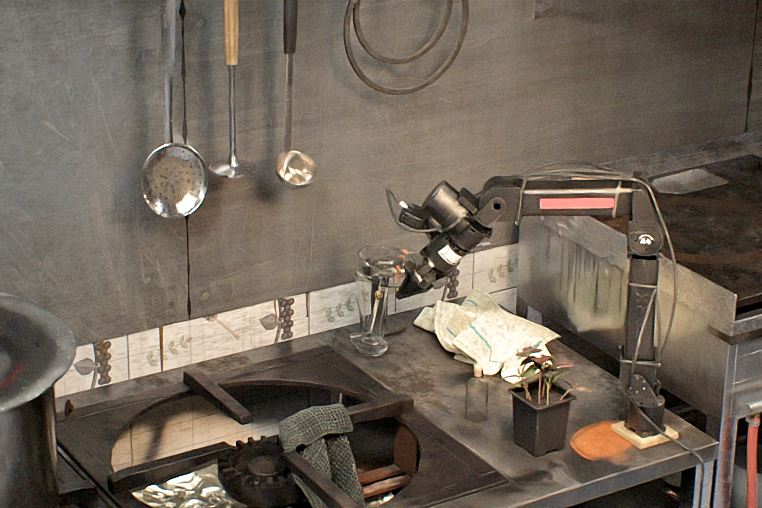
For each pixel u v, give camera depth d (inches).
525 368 144.90
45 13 130.44
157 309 143.07
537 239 152.74
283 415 152.64
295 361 145.74
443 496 127.84
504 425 137.16
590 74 157.18
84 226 137.49
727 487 140.32
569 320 151.14
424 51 144.11
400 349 148.05
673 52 161.09
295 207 146.39
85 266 138.63
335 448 135.40
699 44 162.32
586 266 147.87
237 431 150.81
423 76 148.51
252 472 133.18
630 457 133.20
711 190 157.05
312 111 144.27
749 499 139.76
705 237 148.06
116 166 137.21
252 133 142.18
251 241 145.34
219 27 137.77
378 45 145.38
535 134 156.28
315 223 147.86
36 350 116.37
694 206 153.83
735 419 138.29
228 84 139.71
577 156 159.42
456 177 153.52
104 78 134.38
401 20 145.70
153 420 146.33
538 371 132.45
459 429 136.53
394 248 149.19
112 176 137.31
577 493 129.71
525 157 156.55
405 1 145.31
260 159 143.30
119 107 135.75
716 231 149.18
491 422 137.54
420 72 148.24
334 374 144.06
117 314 141.38
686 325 138.91
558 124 157.19
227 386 142.79
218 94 139.56
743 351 136.33
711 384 137.78
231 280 145.59
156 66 136.19
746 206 153.98
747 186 158.11
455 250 131.91
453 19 148.18
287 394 152.15
